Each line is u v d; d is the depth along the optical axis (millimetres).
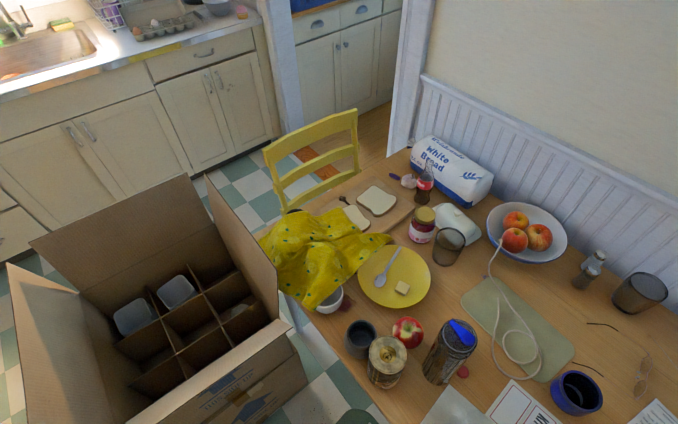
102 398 804
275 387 1251
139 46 1645
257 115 2282
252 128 2319
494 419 740
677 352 822
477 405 759
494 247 1032
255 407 1239
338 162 2436
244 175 2370
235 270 1395
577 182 946
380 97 2814
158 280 1175
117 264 1039
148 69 1714
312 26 2025
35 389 659
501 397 768
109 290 1073
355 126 1295
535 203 1086
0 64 1704
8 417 1432
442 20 1035
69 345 827
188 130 2039
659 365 804
